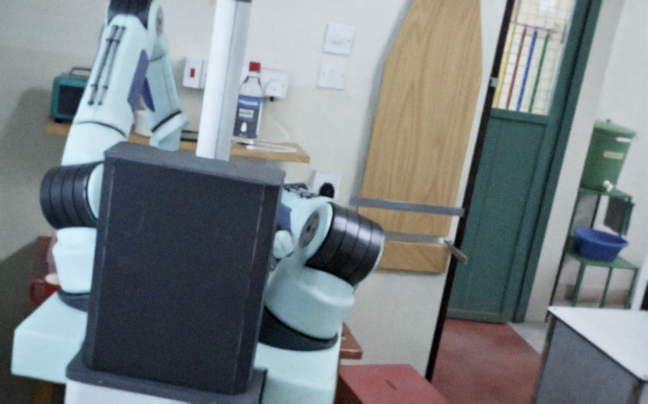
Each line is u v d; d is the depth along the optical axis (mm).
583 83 4614
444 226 2990
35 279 2152
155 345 1318
